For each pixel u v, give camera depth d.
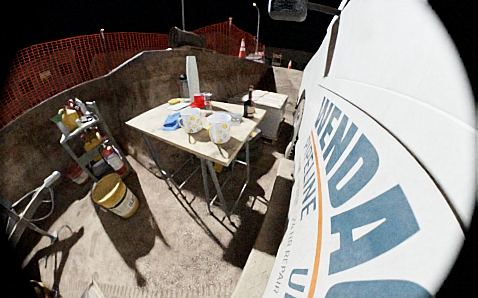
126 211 0.764
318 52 0.574
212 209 0.994
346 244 0.099
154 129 0.496
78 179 0.859
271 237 0.498
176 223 0.859
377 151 0.101
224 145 0.406
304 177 0.416
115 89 1.459
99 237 0.575
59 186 0.775
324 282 0.092
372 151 0.111
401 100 0.058
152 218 0.856
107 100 1.608
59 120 0.364
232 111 0.663
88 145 0.827
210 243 0.765
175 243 0.730
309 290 0.105
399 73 0.056
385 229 0.056
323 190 0.236
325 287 0.084
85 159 0.628
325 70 0.396
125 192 0.768
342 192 0.160
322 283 0.094
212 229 0.854
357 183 0.128
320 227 0.183
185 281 0.525
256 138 1.456
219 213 0.969
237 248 0.746
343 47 0.211
